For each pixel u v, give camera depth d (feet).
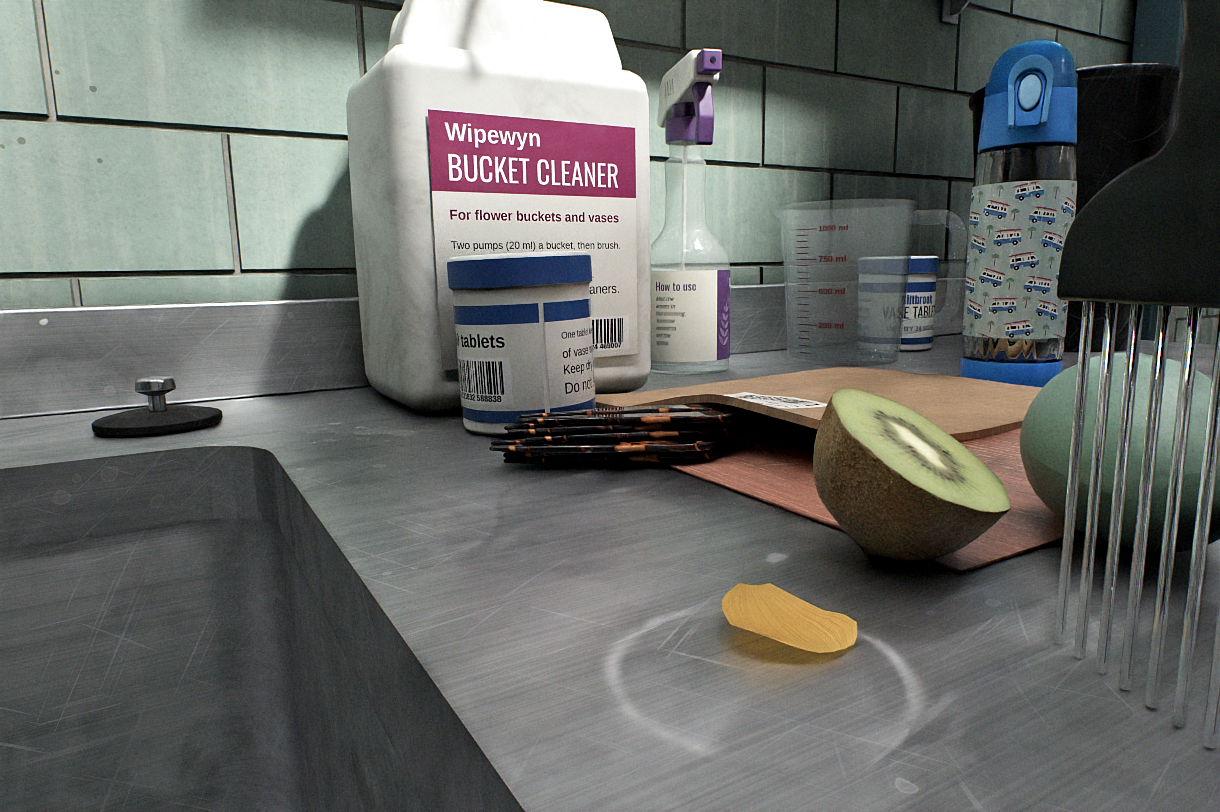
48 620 1.269
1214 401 0.451
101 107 1.684
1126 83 2.279
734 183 2.572
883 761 0.459
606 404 1.482
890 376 1.894
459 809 0.533
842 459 0.725
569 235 1.635
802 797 0.429
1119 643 0.595
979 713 0.506
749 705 0.520
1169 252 0.468
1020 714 0.504
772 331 2.667
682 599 0.688
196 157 1.786
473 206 1.521
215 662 1.408
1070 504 0.574
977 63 3.094
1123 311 2.464
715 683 0.548
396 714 0.673
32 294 1.667
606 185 1.663
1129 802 0.421
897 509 0.692
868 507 0.711
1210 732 0.462
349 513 0.951
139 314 1.721
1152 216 0.479
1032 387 1.700
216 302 1.802
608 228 1.680
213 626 1.397
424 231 1.488
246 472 1.343
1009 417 1.374
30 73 1.615
